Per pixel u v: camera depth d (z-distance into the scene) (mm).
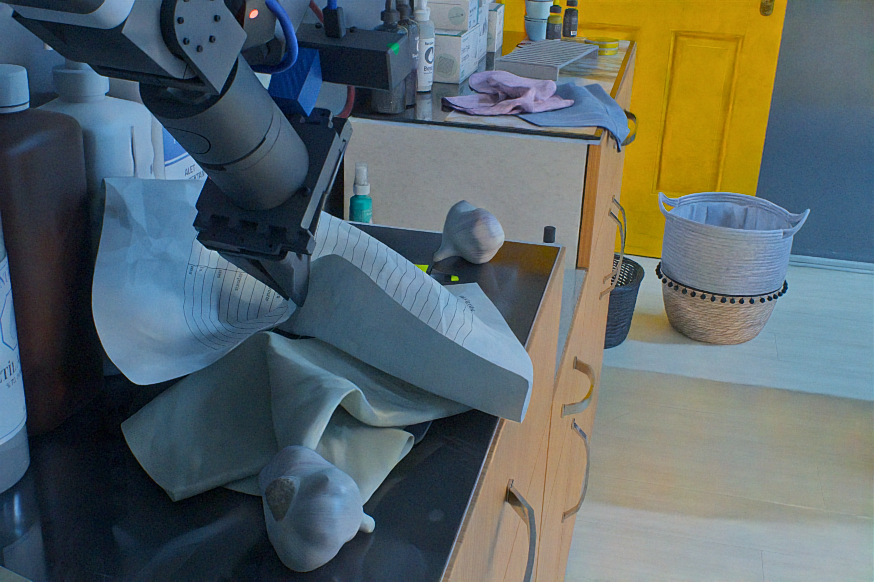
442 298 771
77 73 713
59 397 695
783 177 3706
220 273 756
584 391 1871
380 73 649
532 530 756
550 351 1052
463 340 761
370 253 766
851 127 3595
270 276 689
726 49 3475
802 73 3566
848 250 3749
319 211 694
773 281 3050
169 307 724
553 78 1831
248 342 694
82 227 693
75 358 706
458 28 1796
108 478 650
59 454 672
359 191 1526
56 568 568
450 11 1788
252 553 587
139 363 664
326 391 633
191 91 551
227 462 658
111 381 765
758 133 3542
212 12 510
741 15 3423
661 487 2421
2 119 636
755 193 3617
